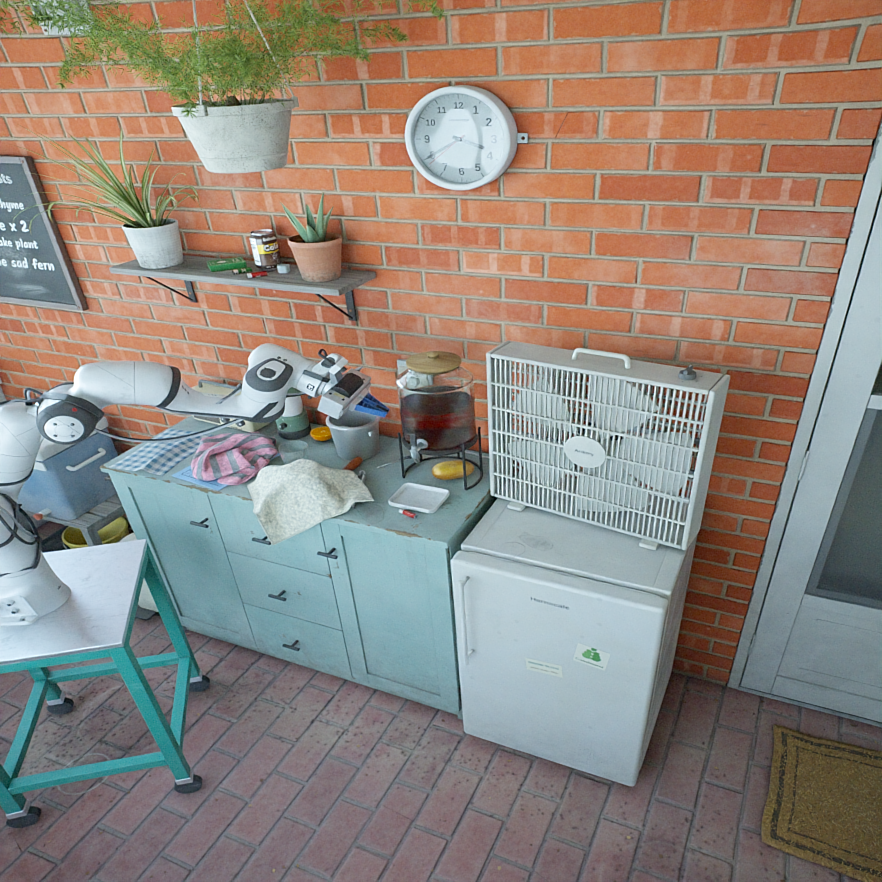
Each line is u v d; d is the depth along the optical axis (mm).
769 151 1416
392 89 1637
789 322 1586
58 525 3276
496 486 1928
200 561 2287
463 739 2171
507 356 1658
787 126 1377
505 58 1507
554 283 1746
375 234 1866
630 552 1719
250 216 1991
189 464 2152
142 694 1771
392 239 1855
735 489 1874
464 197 1717
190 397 1650
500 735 2071
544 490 1833
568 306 1768
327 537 1946
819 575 1939
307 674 2422
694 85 1400
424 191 1746
